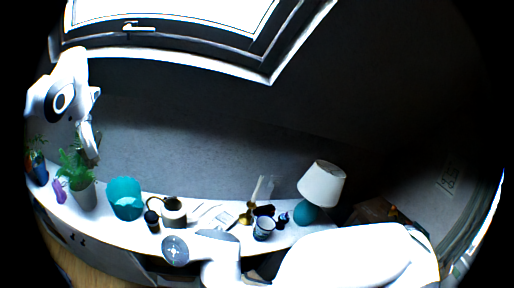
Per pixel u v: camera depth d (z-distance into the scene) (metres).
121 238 0.327
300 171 0.962
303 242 0.180
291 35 0.416
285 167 0.899
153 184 0.641
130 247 0.322
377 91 0.553
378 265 0.094
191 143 0.641
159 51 0.369
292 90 0.555
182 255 0.203
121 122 0.469
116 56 0.275
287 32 0.406
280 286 0.149
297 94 0.576
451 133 0.679
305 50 0.400
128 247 0.316
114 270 0.324
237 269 0.250
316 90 0.559
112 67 0.301
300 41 0.387
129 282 0.419
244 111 0.644
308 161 0.951
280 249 0.600
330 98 0.603
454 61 0.222
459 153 0.560
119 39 0.272
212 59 0.461
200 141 0.653
